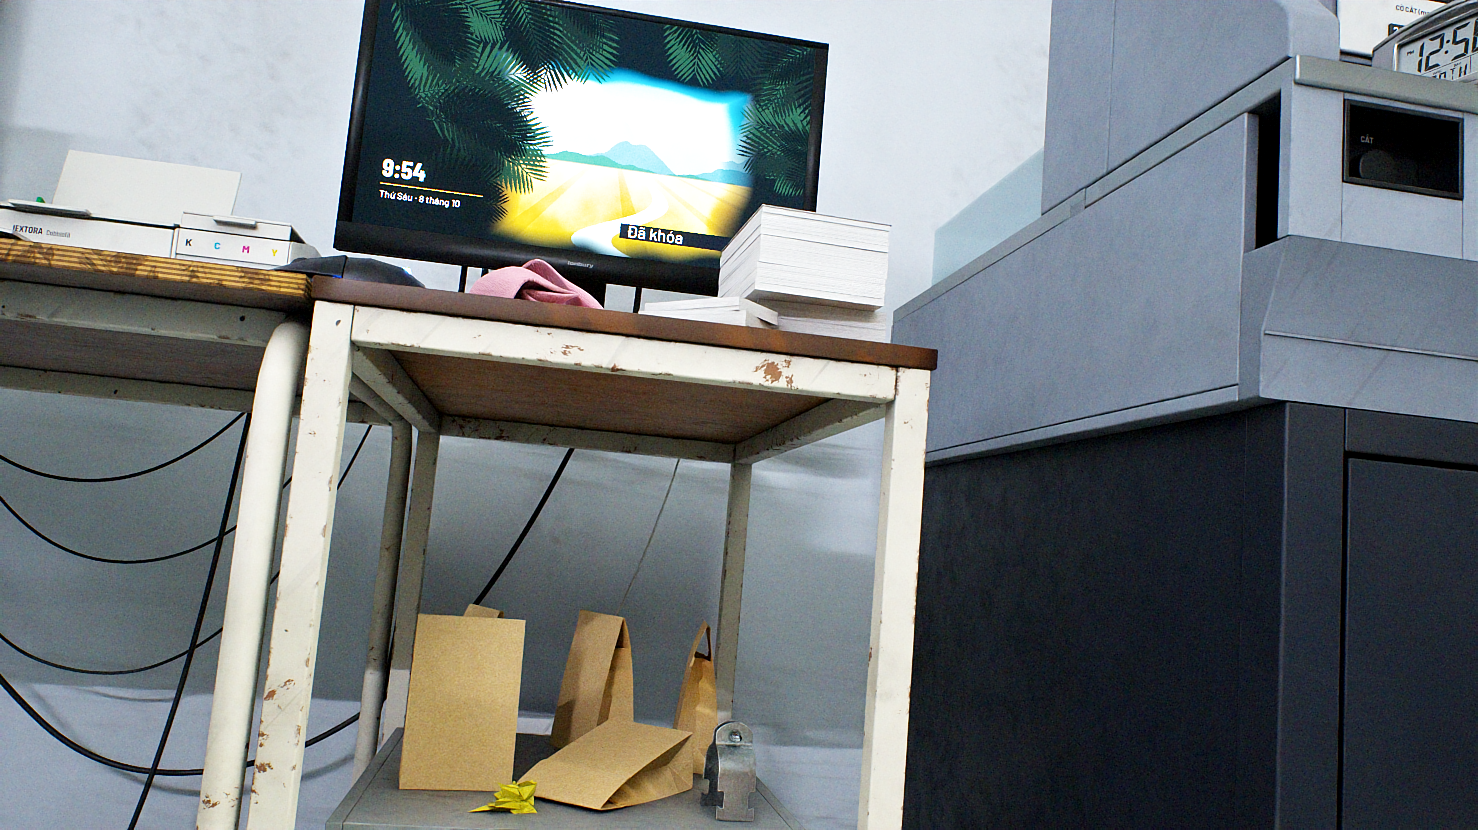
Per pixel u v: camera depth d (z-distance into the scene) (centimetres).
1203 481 83.6
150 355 107.2
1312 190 73.5
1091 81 103.6
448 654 93.4
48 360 117.8
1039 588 108.8
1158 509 89.3
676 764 98.2
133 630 141.7
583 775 91.4
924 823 132.4
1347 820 72.1
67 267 70.0
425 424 127.5
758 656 155.2
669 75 122.1
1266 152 86.0
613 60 121.2
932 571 138.5
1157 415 86.4
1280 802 71.4
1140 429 93.2
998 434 116.5
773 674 155.4
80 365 119.9
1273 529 74.4
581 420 132.5
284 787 69.4
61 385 126.6
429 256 115.5
